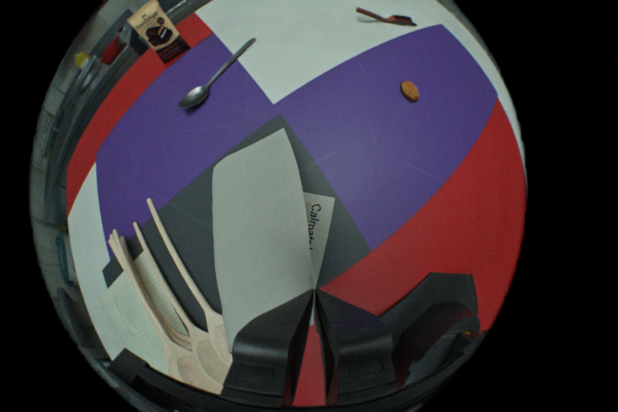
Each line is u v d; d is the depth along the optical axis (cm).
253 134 29.1
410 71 25.7
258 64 31.8
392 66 26.5
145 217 31.1
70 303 57.8
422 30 26.5
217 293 25.8
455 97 23.0
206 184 29.3
